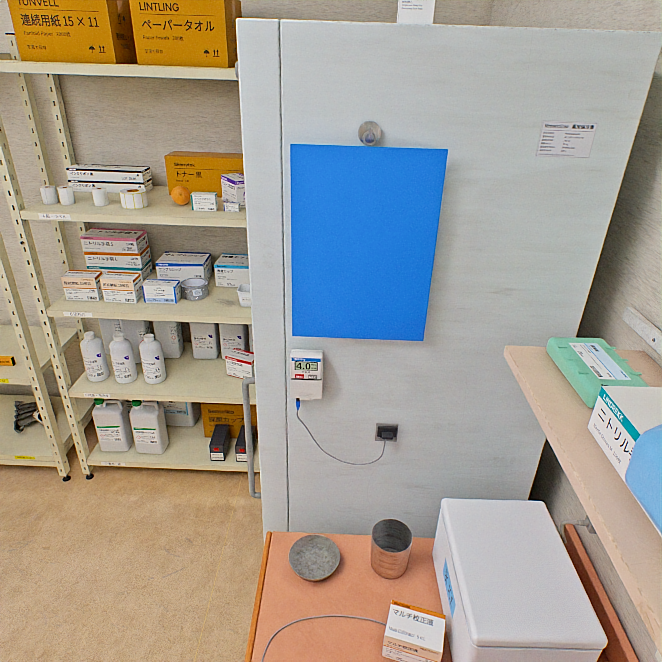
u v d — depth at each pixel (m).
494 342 0.905
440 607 0.938
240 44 0.693
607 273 0.960
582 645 0.737
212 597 1.848
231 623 1.766
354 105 0.726
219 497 2.267
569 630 0.746
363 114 0.731
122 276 1.972
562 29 0.676
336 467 1.057
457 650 0.820
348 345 0.916
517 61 0.694
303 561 1.012
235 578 1.918
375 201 0.767
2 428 2.411
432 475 1.060
